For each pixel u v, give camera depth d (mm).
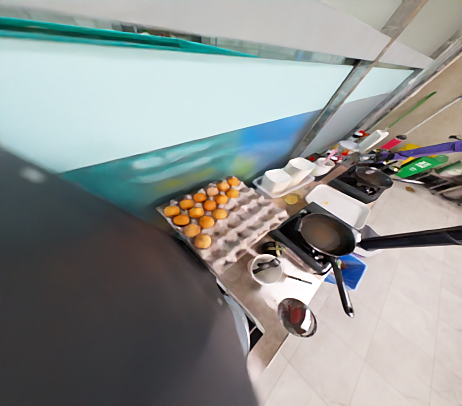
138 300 70
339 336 1031
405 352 1013
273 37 202
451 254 1600
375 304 1191
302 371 900
